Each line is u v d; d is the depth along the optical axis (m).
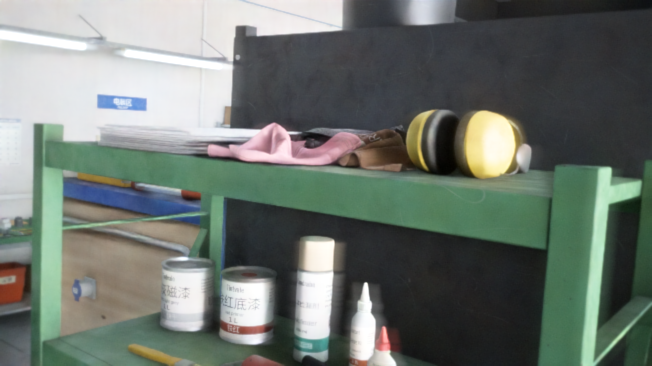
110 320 2.000
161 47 6.539
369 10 1.385
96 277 2.042
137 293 1.902
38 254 1.133
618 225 0.971
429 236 1.181
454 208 0.611
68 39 5.208
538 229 0.559
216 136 0.976
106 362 1.060
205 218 1.458
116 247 1.964
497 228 0.584
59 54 5.654
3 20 5.233
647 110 0.940
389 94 1.225
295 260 1.396
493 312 1.106
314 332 1.095
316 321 1.094
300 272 1.099
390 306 1.241
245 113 1.479
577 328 0.539
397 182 0.651
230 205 1.523
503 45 1.077
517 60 1.062
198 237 1.455
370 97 1.254
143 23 6.334
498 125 0.701
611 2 12.007
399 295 1.227
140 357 1.089
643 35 0.940
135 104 6.349
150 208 1.816
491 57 1.091
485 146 0.688
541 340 0.560
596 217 0.528
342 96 1.298
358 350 1.063
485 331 1.116
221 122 7.321
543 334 0.558
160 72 6.560
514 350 1.084
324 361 1.112
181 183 0.873
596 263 0.542
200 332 1.234
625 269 0.967
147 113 6.479
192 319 1.237
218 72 7.208
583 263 0.534
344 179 0.694
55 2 5.577
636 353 0.865
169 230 1.792
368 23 1.389
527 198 0.565
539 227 0.559
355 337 1.065
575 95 1.005
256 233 1.470
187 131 0.907
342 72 1.295
